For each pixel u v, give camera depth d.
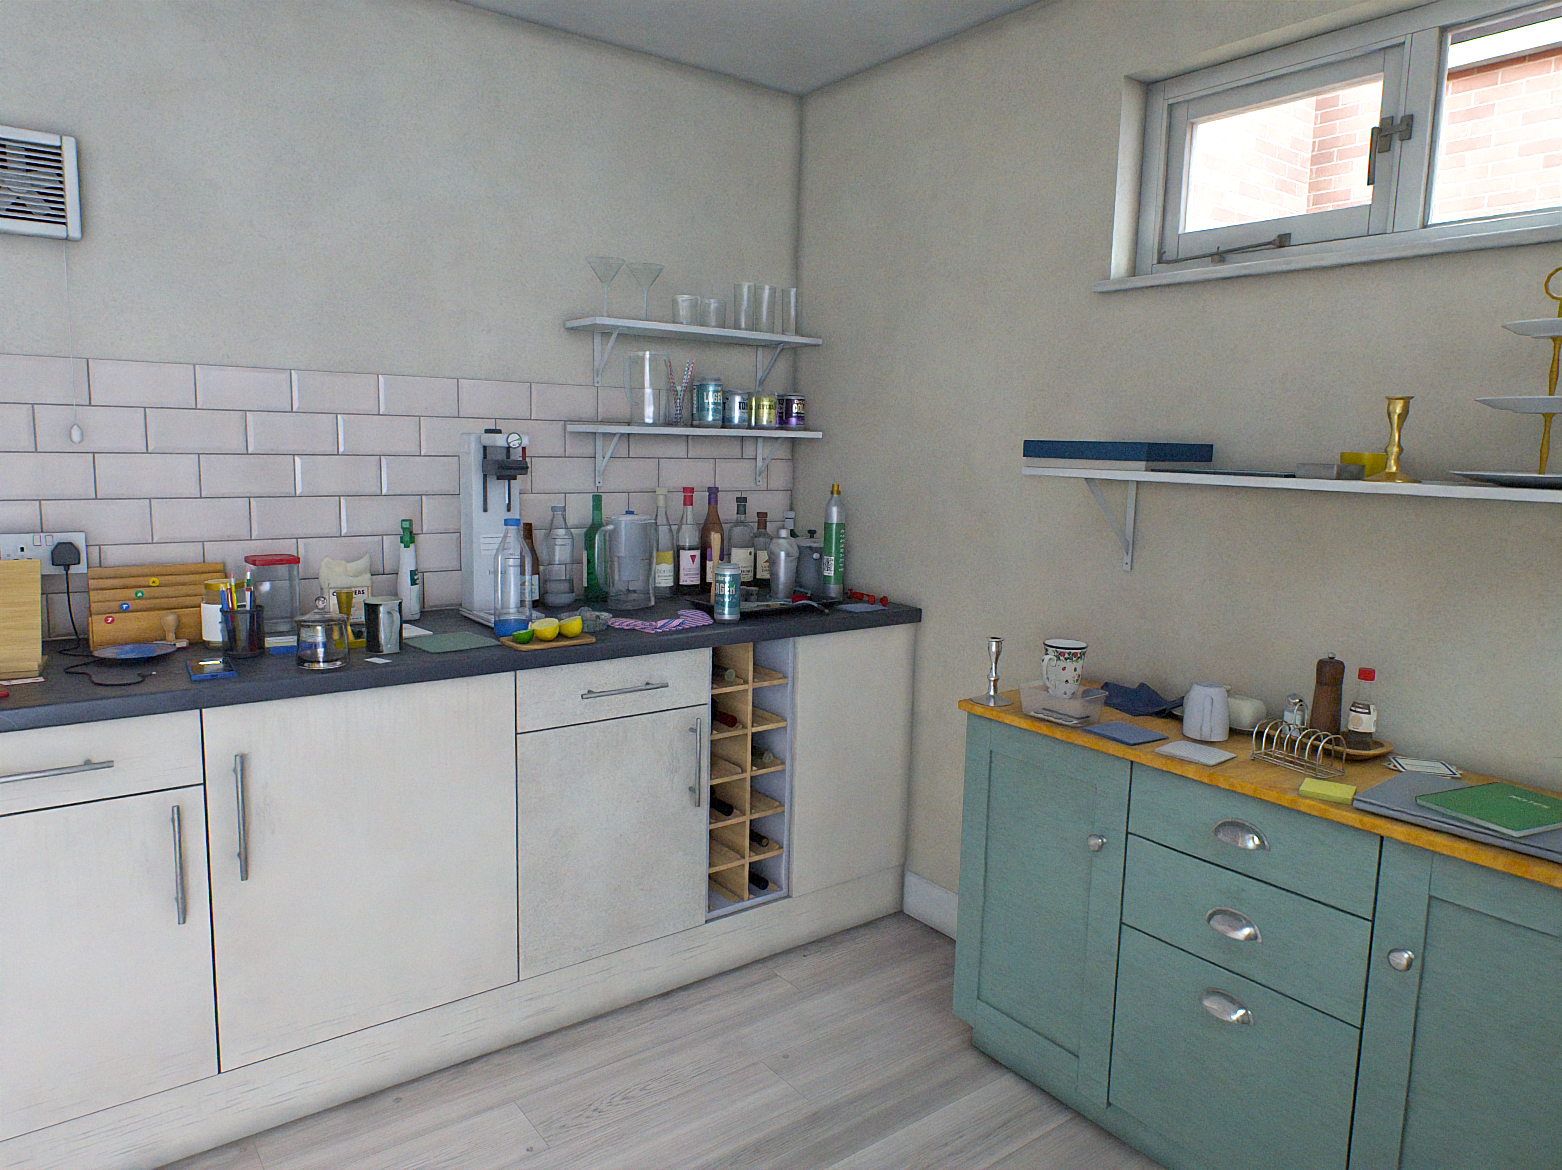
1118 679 2.434
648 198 2.958
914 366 2.906
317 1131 2.053
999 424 2.675
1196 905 1.863
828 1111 2.152
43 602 2.215
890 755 2.965
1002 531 2.688
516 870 2.304
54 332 2.175
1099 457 2.114
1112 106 2.355
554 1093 2.188
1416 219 1.954
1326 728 1.946
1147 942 1.949
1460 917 1.528
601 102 2.839
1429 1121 1.580
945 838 2.922
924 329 2.867
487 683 2.210
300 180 2.419
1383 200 2.012
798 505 3.365
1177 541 2.291
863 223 3.038
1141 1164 2.015
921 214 2.849
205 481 2.370
